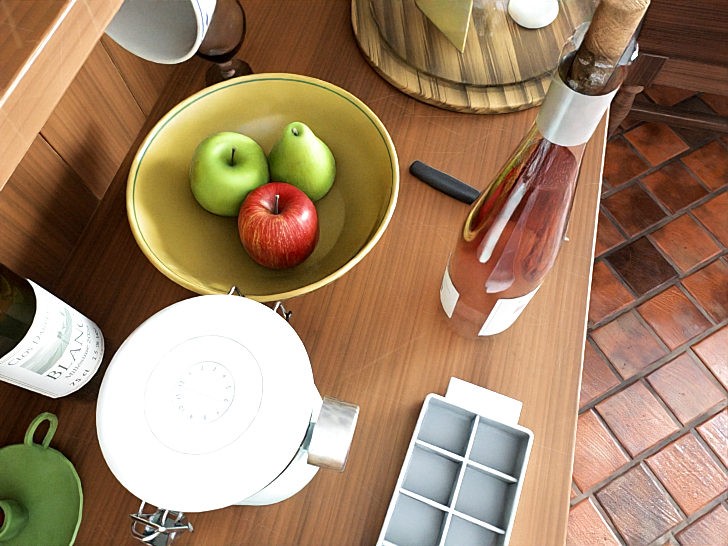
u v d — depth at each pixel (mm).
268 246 457
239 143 488
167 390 309
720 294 1486
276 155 490
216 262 513
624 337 1439
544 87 615
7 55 181
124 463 293
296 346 320
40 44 184
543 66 621
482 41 640
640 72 1279
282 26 689
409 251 550
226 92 532
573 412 480
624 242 1564
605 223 1586
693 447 1319
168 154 520
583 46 229
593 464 1305
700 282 1501
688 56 1209
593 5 668
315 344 510
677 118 1567
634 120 1743
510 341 508
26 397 494
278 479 337
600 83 238
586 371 1401
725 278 1505
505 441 467
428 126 618
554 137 266
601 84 239
